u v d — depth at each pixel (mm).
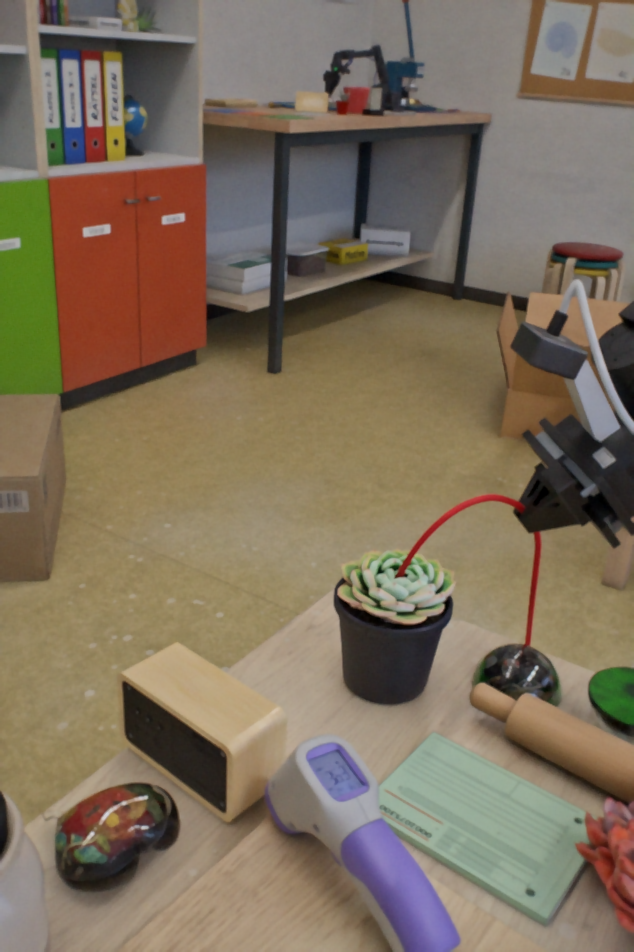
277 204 3118
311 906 561
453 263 4597
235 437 2801
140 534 2211
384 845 539
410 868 529
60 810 635
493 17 4088
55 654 1760
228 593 1993
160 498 2394
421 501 2465
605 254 3727
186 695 647
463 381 3421
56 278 2692
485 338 3981
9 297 2568
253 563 2116
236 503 2392
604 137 3991
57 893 573
